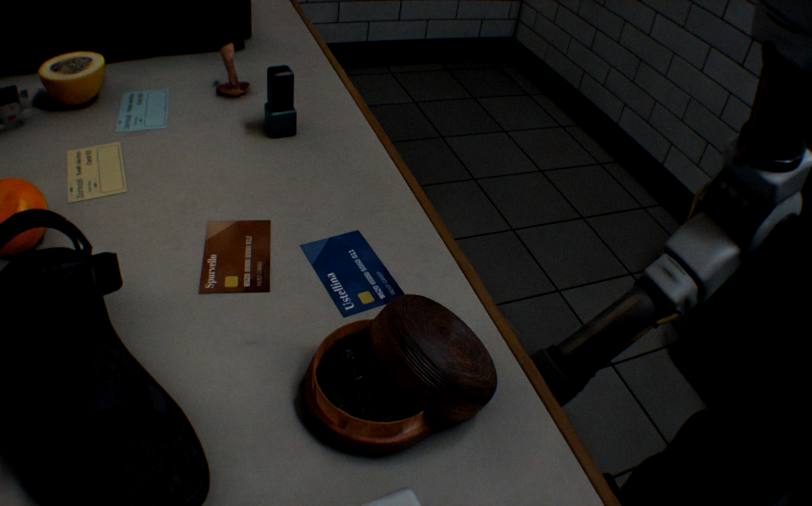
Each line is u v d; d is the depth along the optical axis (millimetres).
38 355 355
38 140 571
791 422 454
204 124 620
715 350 1469
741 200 623
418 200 559
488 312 462
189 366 393
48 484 296
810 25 412
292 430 367
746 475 498
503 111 2670
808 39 434
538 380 416
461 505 341
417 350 342
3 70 682
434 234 524
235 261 471
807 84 482
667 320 667
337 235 508
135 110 629
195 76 700
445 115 2577
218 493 329
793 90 493
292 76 575
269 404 379
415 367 339
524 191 2211
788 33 447
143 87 670
